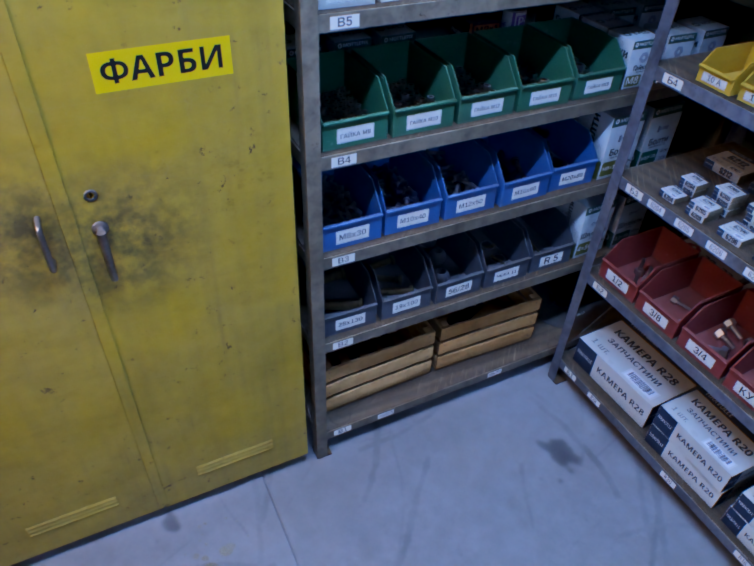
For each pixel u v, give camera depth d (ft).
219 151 4.076
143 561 5.845
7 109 3.369
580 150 6.131
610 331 7.315
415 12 4.114
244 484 6.492
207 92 3.806
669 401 6.301
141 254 4.276
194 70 3.689
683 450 6.133
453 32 5.739
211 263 4.581
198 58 3.658
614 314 8.071
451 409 7.322
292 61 4.807
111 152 3.764
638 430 6.697
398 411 6.908
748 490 5.629
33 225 3.818
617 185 5.896
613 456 6.905
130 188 3.955
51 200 3.767
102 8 3.283
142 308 4.548
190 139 3.938
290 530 6.132
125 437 5.259
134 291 4.430
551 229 6.860
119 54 3.453
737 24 6.138
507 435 7.071
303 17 3.790
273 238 4.696
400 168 5.928
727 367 5.454
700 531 6.263
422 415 7.242
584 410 7.376
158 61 3.568
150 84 3.625
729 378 5.406
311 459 6.748
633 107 5.485
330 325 5.692
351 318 5.755
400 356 7.161
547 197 5.876
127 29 3.398
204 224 4.356
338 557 5.945
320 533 6.119
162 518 6.176
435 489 6.526
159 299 4.567
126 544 5.962
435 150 6.298
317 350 5.678
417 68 5.146
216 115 3.919
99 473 5.380
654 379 6.775
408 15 4.105
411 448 6.897
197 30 3.563
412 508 6.355
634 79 5.554
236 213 4.419
